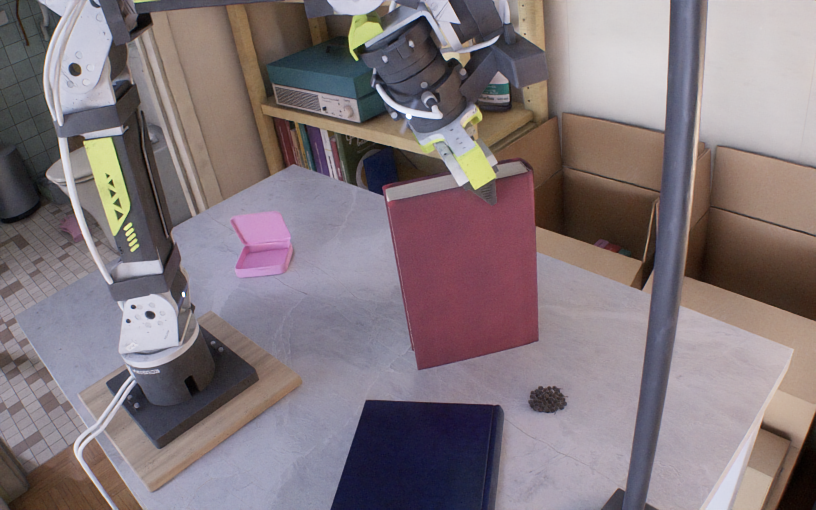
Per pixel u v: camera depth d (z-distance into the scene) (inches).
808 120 42.42
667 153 12.44
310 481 24.37
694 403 24.49
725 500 30.74
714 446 22.59
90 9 18.54
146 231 23.18
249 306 34.79
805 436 42.09
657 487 21.64
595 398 25.69
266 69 73.04
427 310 26.91
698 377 25.59
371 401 26.18
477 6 19.56
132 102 22.08
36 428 74.04
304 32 75.14
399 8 21.17
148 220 23.13
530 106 57.57
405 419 25.07
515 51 20.42
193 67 66.31
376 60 20.53
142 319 25.35
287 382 28.53
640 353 27.37
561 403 25.55
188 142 68.35
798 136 43.56
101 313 36.38
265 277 36.97
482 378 27.71
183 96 66.13
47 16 123.25
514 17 56.76
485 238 25.46
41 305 38.16
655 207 43.22
